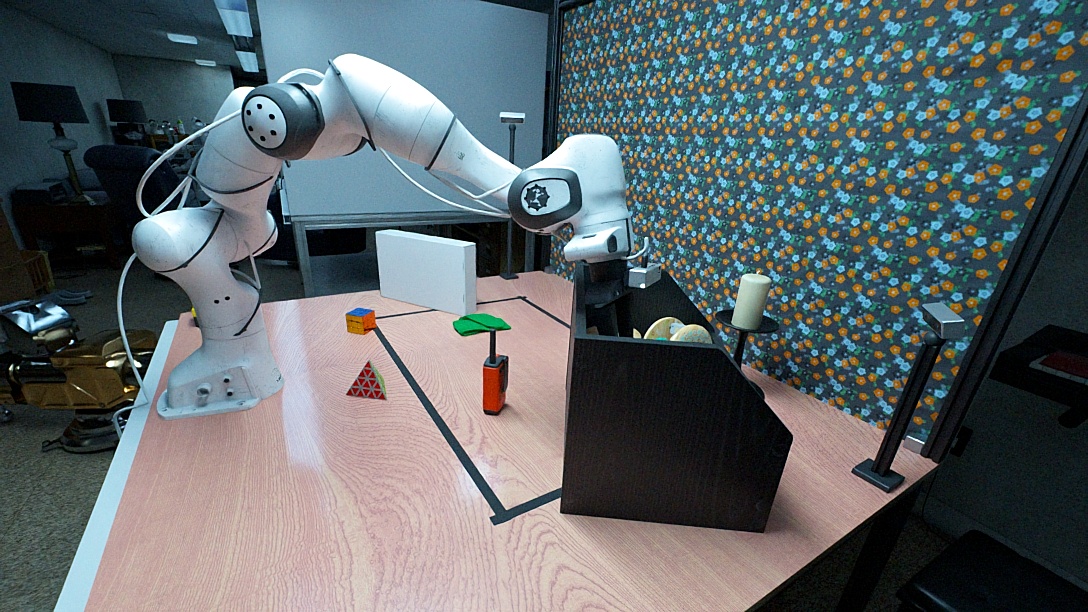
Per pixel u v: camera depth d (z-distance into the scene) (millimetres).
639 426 622
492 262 3599
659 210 1373
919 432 889
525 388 1035
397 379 1046
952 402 814
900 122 837
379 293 1599
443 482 743
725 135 1145
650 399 605
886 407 931
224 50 5984
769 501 651
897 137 844
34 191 3664
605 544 643
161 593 546
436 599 555
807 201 1000
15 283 2741
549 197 638
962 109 762
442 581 578
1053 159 667
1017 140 714
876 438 916
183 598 541
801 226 1020
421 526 657
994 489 1504
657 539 655
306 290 2213
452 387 1024
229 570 578
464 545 630
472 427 887
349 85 639
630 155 1441
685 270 1324
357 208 2177
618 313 744
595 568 606
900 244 867
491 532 653
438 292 1443
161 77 7109
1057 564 1398
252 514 663
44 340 1756
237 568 581
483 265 3777
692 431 618
